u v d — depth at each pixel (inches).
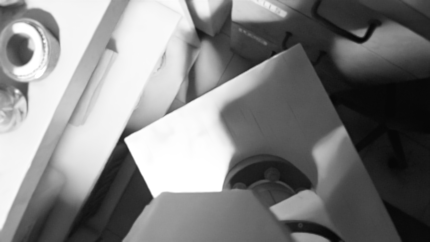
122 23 23.49
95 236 37.35
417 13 8.35
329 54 18.86
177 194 2.25
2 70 9.87
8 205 10.03
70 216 24.59
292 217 7.89
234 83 15.04
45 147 10.31
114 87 23.74
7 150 9.95
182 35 32.71
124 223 41.85
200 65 39.83
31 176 10.42
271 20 18.86
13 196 10.01
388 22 11.73
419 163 36.93
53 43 9.19
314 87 14.59
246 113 15.02
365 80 19.66
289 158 14.85
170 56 36.36
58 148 24.50
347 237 14.63
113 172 37.48
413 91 36.74
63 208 24.64
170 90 36.50
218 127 15.21
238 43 30.05
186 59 36.14
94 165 24.17
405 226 37.22
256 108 14.96
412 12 8.45
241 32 25.49
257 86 14.92
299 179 13.07
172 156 15.55
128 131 37.30
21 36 9.37
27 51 9.73
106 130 23.94
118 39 23.57
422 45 11.82
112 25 10.28
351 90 37.65
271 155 14.61
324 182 14.68
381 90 37.21
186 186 15.51
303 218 7.76
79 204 24.45
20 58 9.77
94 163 24.16
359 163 14.45
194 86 40.02
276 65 14.77
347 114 37.81
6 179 9.99
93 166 24.18
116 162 33.86
